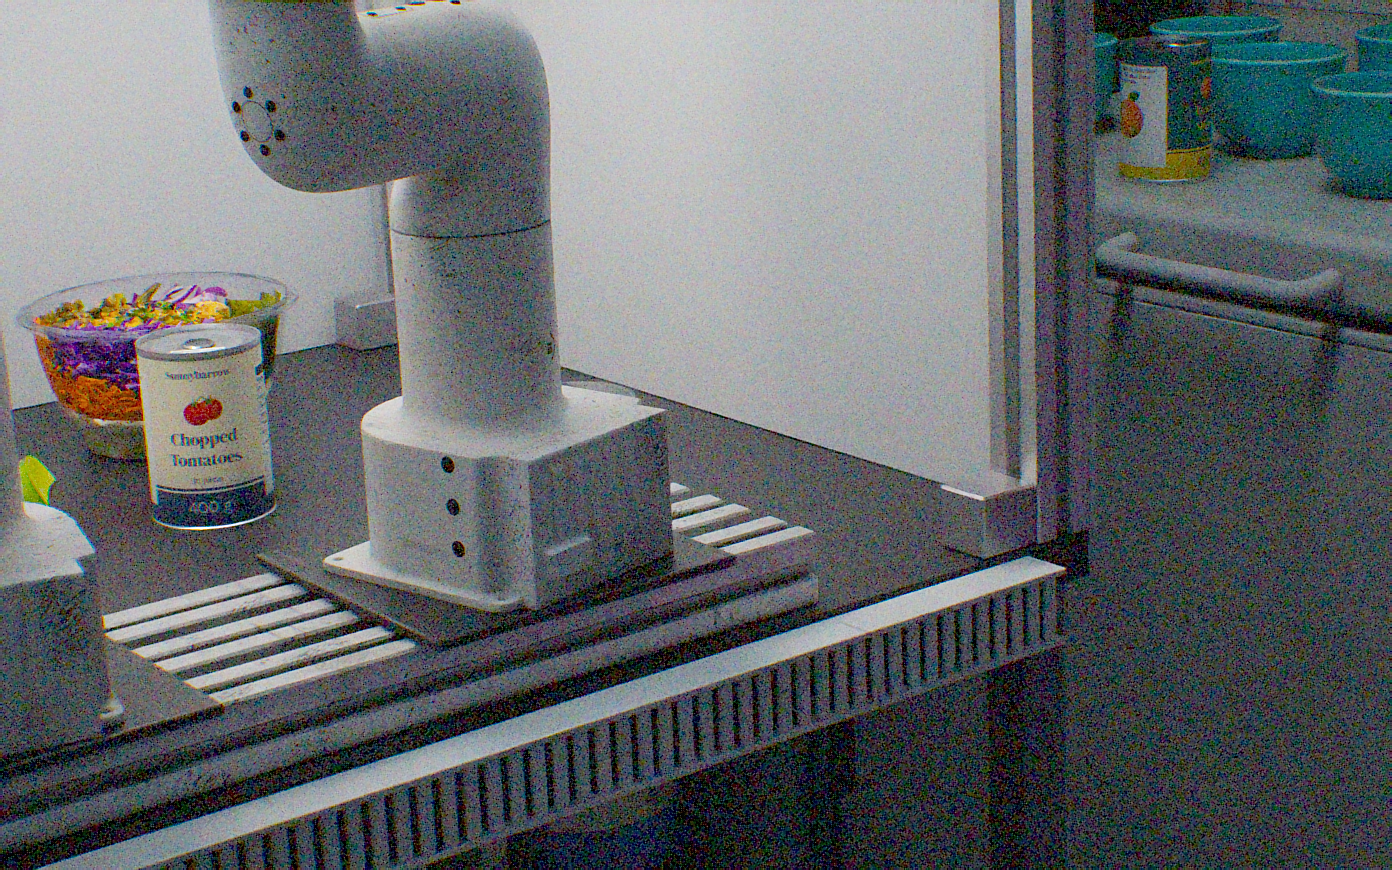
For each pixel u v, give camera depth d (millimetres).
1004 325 1454
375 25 1210
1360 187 2022
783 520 1530
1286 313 1962
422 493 1277
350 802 1178
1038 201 1416
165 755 1173
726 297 1723
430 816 1207
